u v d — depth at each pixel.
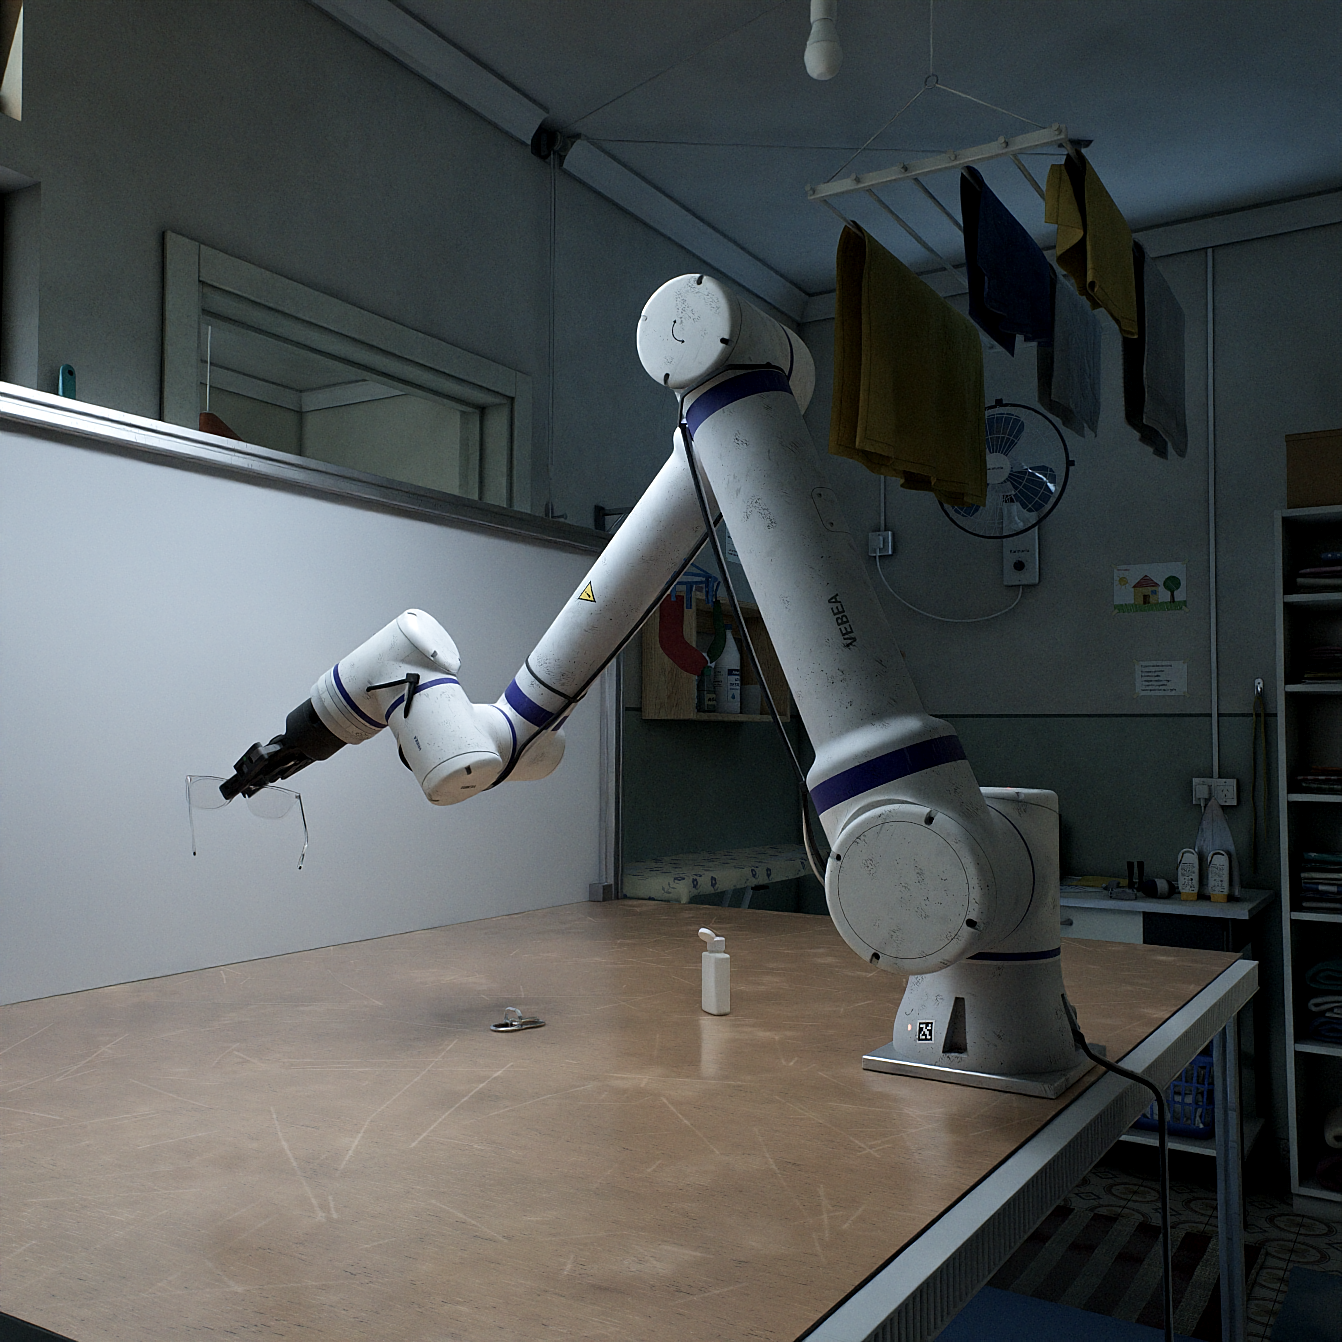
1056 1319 2.244
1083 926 3.528
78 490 1.806
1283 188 3.708
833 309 4.563
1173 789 3.913
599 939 2.260
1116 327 3.343
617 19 2.851
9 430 1.725
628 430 3.663
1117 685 4.013
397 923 2.310
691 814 3.917
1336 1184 3.358
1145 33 2.907
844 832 1.216
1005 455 3.999
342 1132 1.152
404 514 2.349
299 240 2.631
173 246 2.354
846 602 1.271
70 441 1.798
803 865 3.620
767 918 2.542
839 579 1.277
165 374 2.334
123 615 1.859
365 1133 1.149
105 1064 1.393
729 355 1.322
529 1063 1.396
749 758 4.247
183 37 2.408
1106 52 2.984
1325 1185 3.365
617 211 3.641
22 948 1.724
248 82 2.533
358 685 1.569
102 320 2.246
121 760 1.851
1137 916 3.457
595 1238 0.911
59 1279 0.847
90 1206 0.976
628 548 1.558
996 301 2.539
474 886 2.489
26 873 1.730
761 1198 0.992
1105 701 4.029
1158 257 4.017
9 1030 1.557
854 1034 1.544
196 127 2.425
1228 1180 2.149
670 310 1.348
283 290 2.571
